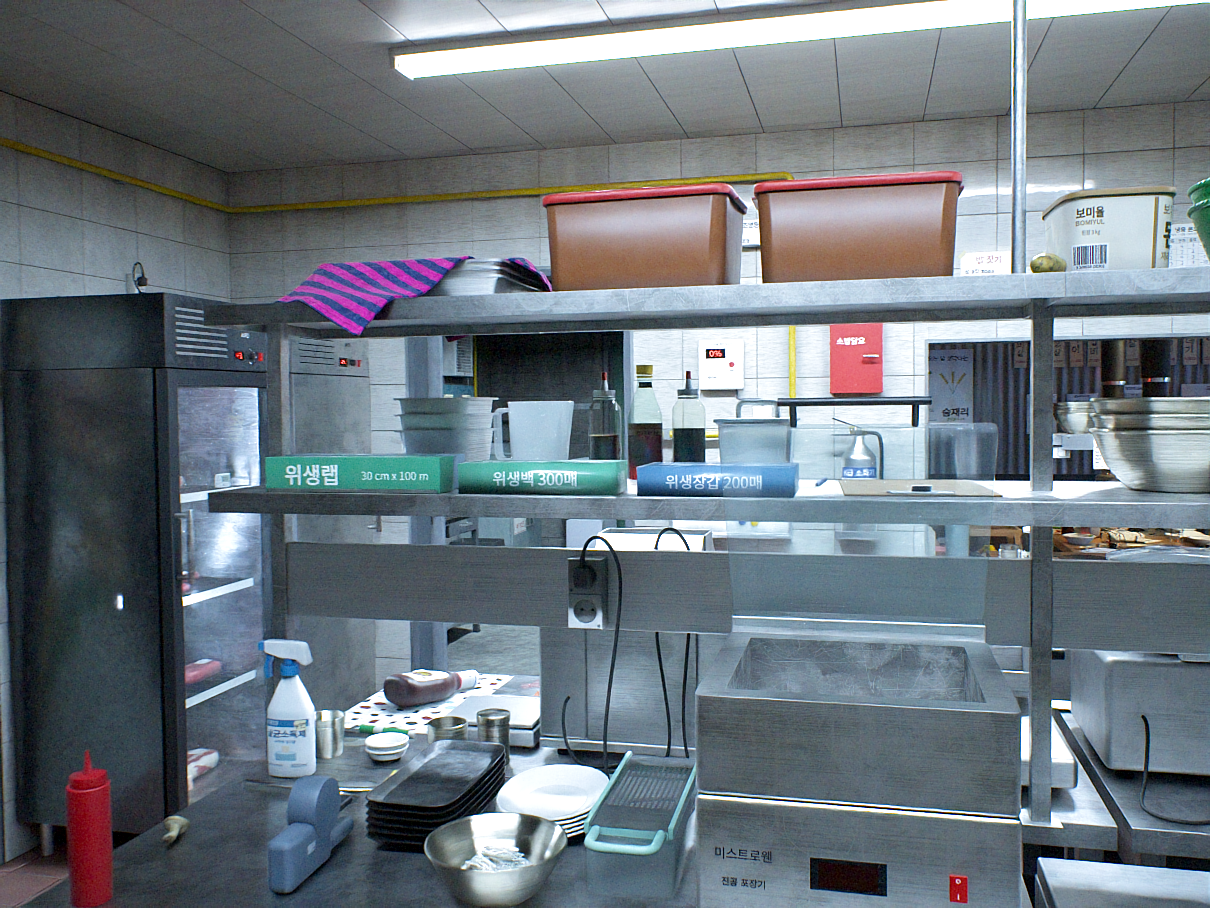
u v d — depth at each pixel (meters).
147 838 1.657
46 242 3.741
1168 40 3.176
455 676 2.459
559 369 8.871
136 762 3.461
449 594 1.913
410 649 4.673
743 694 1.296
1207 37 3.154
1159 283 1.434
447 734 1.979
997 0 2.772
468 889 1.378
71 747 3.522
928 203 1.621
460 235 4.539
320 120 3.949
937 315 1.885
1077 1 2.720
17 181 3.613
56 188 3.787
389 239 4.622
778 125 4.101
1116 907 1.396
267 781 1.870
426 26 2.988
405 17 2.917
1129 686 1.837
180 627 3.437
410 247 4.598
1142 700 1.833
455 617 1.912
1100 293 1.452
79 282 3.897
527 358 8.937
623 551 1.830
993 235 4.010
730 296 1.578
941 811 1.234
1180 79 3.566
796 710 1.269
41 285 3.718
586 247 1.749
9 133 3.580
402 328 2.140
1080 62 3.374
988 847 1.221
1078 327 3.949
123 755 3.472
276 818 1.732
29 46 3.114
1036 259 1.502
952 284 1.500
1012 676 2.033
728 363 4.232
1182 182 3.844
